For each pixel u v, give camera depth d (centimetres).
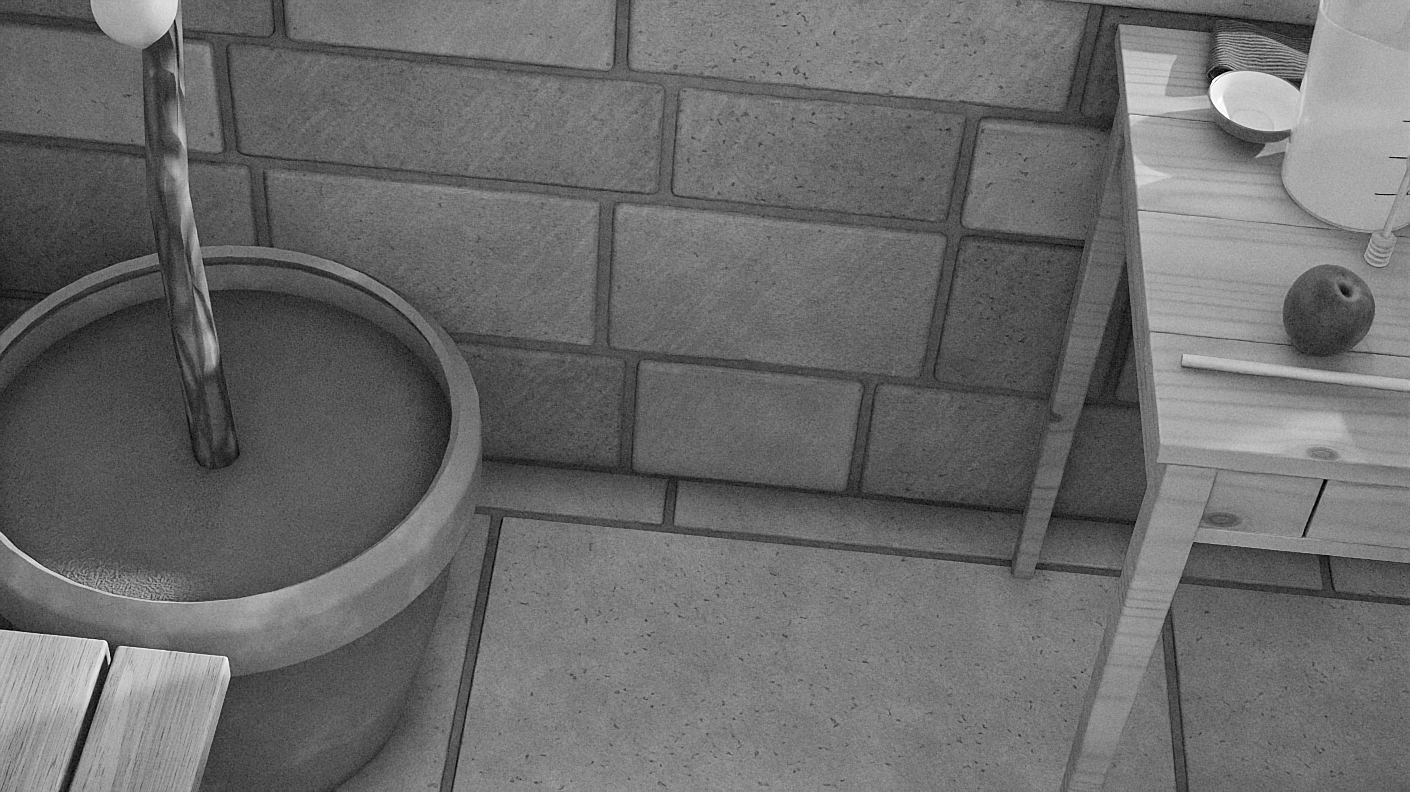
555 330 243.0
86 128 227.0
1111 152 208.6
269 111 223.9
